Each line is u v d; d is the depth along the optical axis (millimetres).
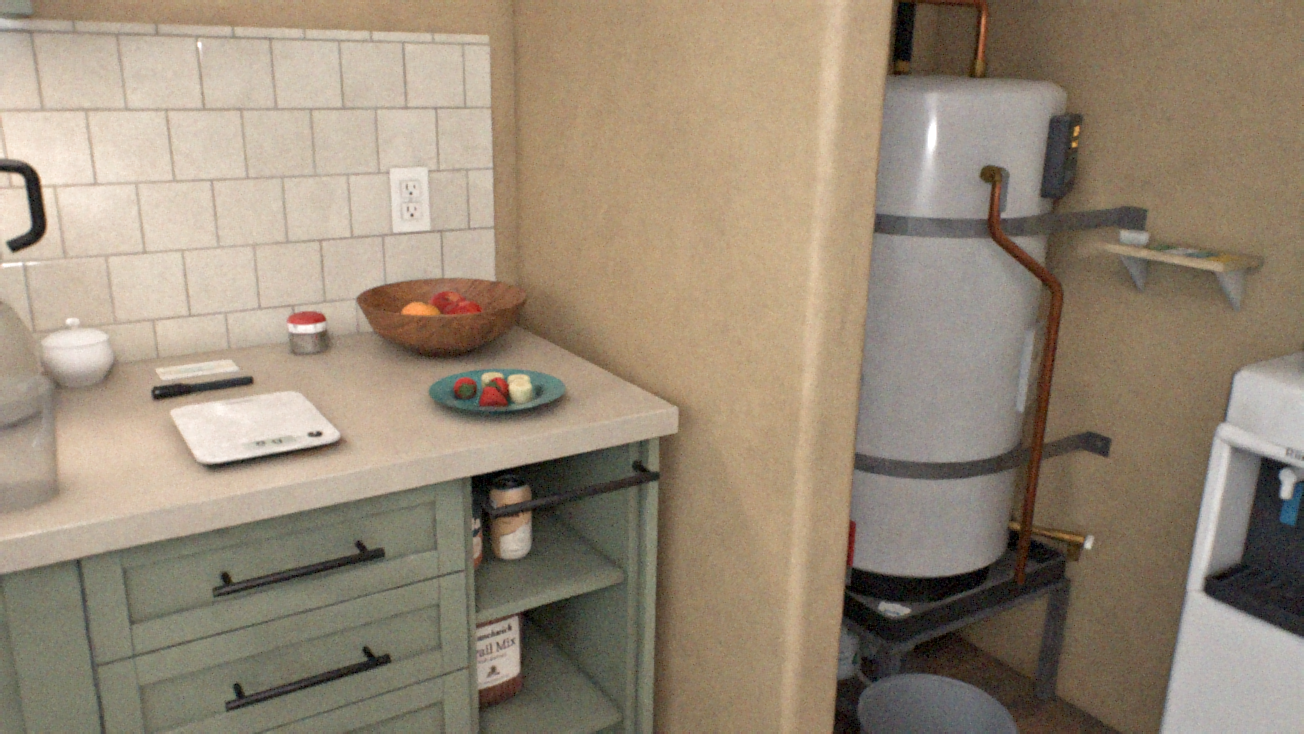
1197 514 2052
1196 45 1925
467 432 1378
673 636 1692
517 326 1913
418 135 1814
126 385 1537
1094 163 2131
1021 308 2013
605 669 1719
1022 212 1938
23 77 1485
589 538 1700
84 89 1528
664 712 1753
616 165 1633
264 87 1659
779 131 1294
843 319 1315
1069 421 2269
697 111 1433
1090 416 2223
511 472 1934
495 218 1942
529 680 1765
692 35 1418
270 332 1763
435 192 1857
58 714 1176
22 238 1353
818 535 1393
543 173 1847
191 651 1240
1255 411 1547
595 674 1754
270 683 1314
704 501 1557
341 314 1821
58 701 1172
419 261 1874
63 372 1502
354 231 1796
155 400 1475
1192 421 2033
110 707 1205
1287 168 1823
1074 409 2254
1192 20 1925
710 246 1452
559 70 1744
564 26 1709
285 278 1753
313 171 1733
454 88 1828
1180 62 1954
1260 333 1901
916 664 2508
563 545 1693
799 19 1235
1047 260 2258
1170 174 2000
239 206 1684
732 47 1349
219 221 1674
